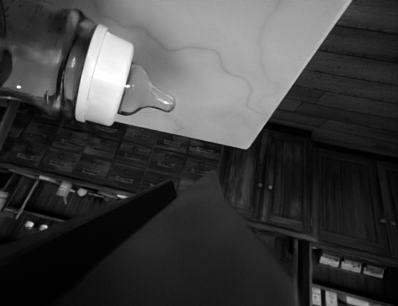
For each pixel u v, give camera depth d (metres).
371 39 0.961
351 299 1.432
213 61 0.151
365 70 1.109
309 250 1.491
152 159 1.564
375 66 1.077
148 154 1.579
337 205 1.581
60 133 1.632
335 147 1.839
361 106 1.350
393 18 0.868
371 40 0.965
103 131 1.647
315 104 1.427
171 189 0.092
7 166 1.485
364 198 1.607
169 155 1.580
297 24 0.114
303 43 0.123
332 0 0.100
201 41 0.138
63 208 1.796
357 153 1.821
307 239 1.359
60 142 1.601
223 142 0.271
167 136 1.643
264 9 0.111
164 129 0.275
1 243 1.579
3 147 1.574
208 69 0.159
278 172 1.549
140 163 1.549
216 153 1.595
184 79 0.176
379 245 1.476
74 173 1.507
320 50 1.061
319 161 1.719
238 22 0.120
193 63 0.157
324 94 1.326
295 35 0.120
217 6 0.115
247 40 0.129
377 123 1.463
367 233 1.507
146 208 0.073
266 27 0.119
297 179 1.531
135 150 1.586
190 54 0.150
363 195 1.616
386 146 1.688
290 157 1.599
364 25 0.914
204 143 1.626
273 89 0.163
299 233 1.352
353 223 1.532
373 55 1.027
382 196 1.615
